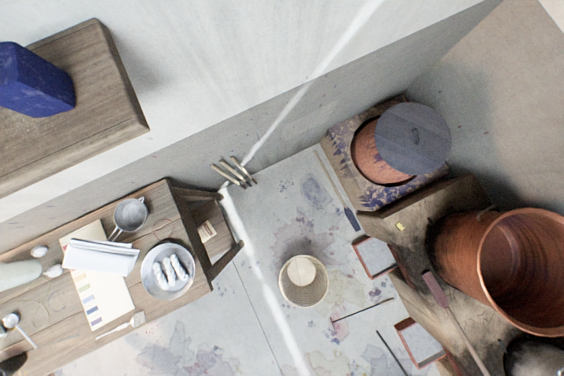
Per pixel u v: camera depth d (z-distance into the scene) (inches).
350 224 63.85
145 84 15.33
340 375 58.19
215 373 58.68
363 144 49.32
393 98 55.16
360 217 60.50
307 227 63.90
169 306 30.33
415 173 41.86
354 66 28.07
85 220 32.23
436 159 42.07
